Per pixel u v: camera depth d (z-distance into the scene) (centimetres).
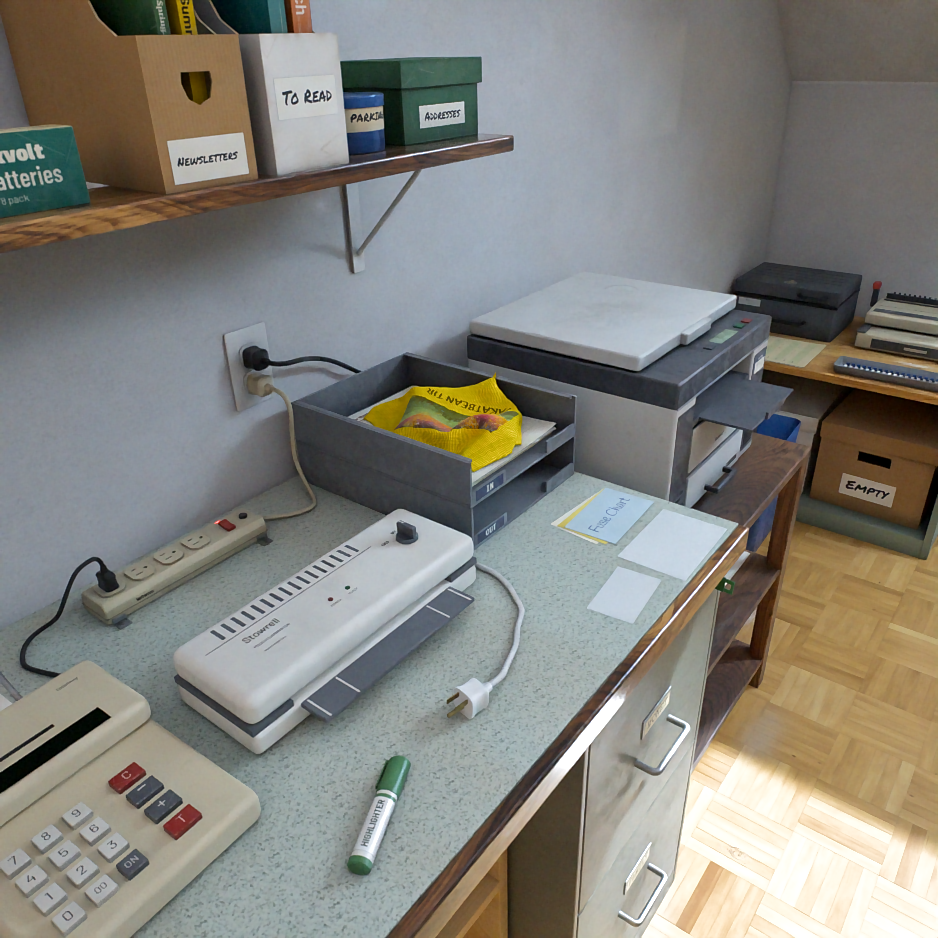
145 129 67.5
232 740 76.3
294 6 75.5
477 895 100.8
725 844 149.4
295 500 116.0
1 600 92.5
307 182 79.9
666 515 109.6
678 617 91.6
